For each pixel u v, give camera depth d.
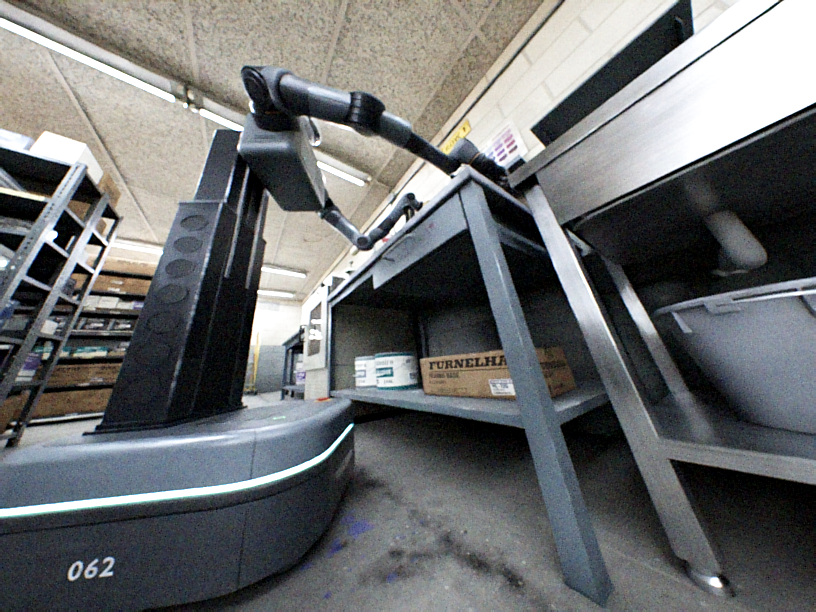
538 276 0.781
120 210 2.280
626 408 0.318
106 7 1.065
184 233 0.558
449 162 0.772
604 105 0.370
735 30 0.271
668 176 0.333
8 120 1.470
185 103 1.395
